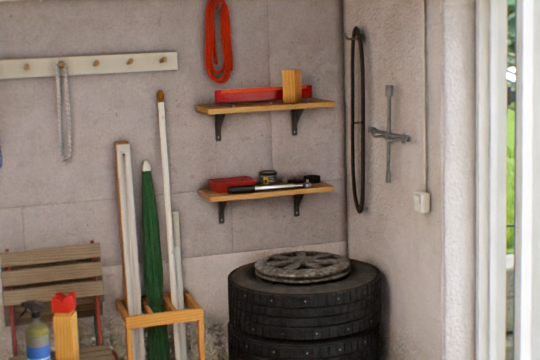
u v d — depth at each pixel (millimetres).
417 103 3605
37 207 3986
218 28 4106
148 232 4062
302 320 3707
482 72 3412
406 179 3750
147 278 4079
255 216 4268
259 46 4169
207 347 4289
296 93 4005
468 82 3431
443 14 3365
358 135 4190
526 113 3435
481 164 3460
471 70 3427
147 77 4047
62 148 3927
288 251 4338
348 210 4375
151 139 4087
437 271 3552
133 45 4011
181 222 4173
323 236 4376
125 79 4021
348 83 4262
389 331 4016
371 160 4071
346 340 3787
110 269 4111
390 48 3802
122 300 4118
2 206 3943
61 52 3929
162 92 4045
